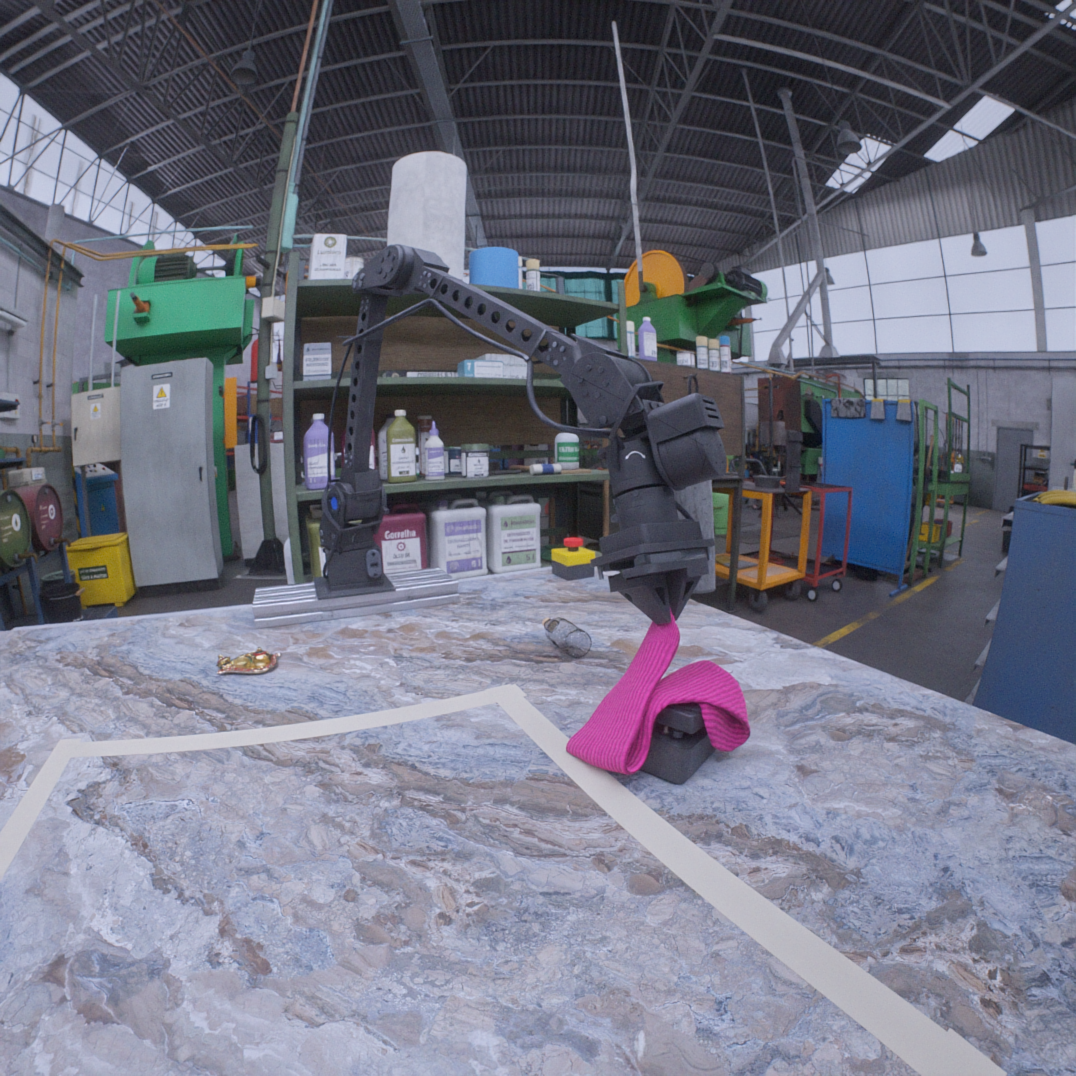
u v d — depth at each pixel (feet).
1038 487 12.442
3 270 5.498
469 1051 0.501
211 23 15.262
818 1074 0.375
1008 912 0.513
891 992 0.466
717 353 8.632
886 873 0.748
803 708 1.580
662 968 0.662
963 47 13.611
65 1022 0.363
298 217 34.566
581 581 3.393
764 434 23.743
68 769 1.023
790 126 23.054
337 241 4.860
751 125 27.095
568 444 6.257
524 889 0.914
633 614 2.720
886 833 0.873
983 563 12.210
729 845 0.987
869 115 21.971
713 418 1.354
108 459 9.912
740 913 0.765
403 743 1.517
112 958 0.510
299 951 0.671
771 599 10.490
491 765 1.412
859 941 0.599
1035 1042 0.290
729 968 0.630
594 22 19.140
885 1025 0.413
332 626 2.559
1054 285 18.949
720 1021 0.517
